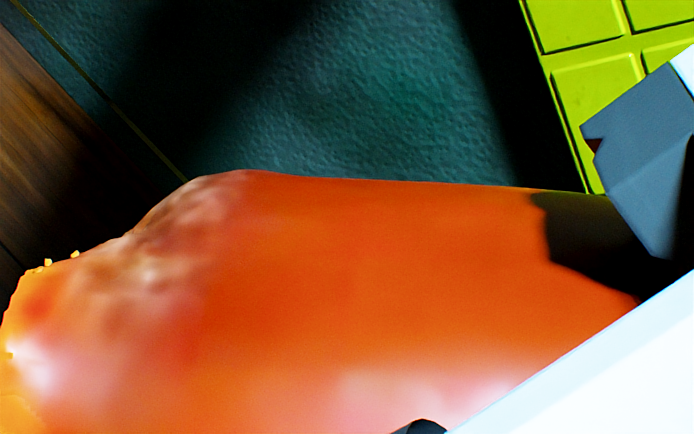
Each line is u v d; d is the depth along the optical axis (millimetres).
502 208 123
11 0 419
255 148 405
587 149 342
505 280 112
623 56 327
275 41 386
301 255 115
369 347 107
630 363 68
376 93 380
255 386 106
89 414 106
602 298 111
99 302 111
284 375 106
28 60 427
